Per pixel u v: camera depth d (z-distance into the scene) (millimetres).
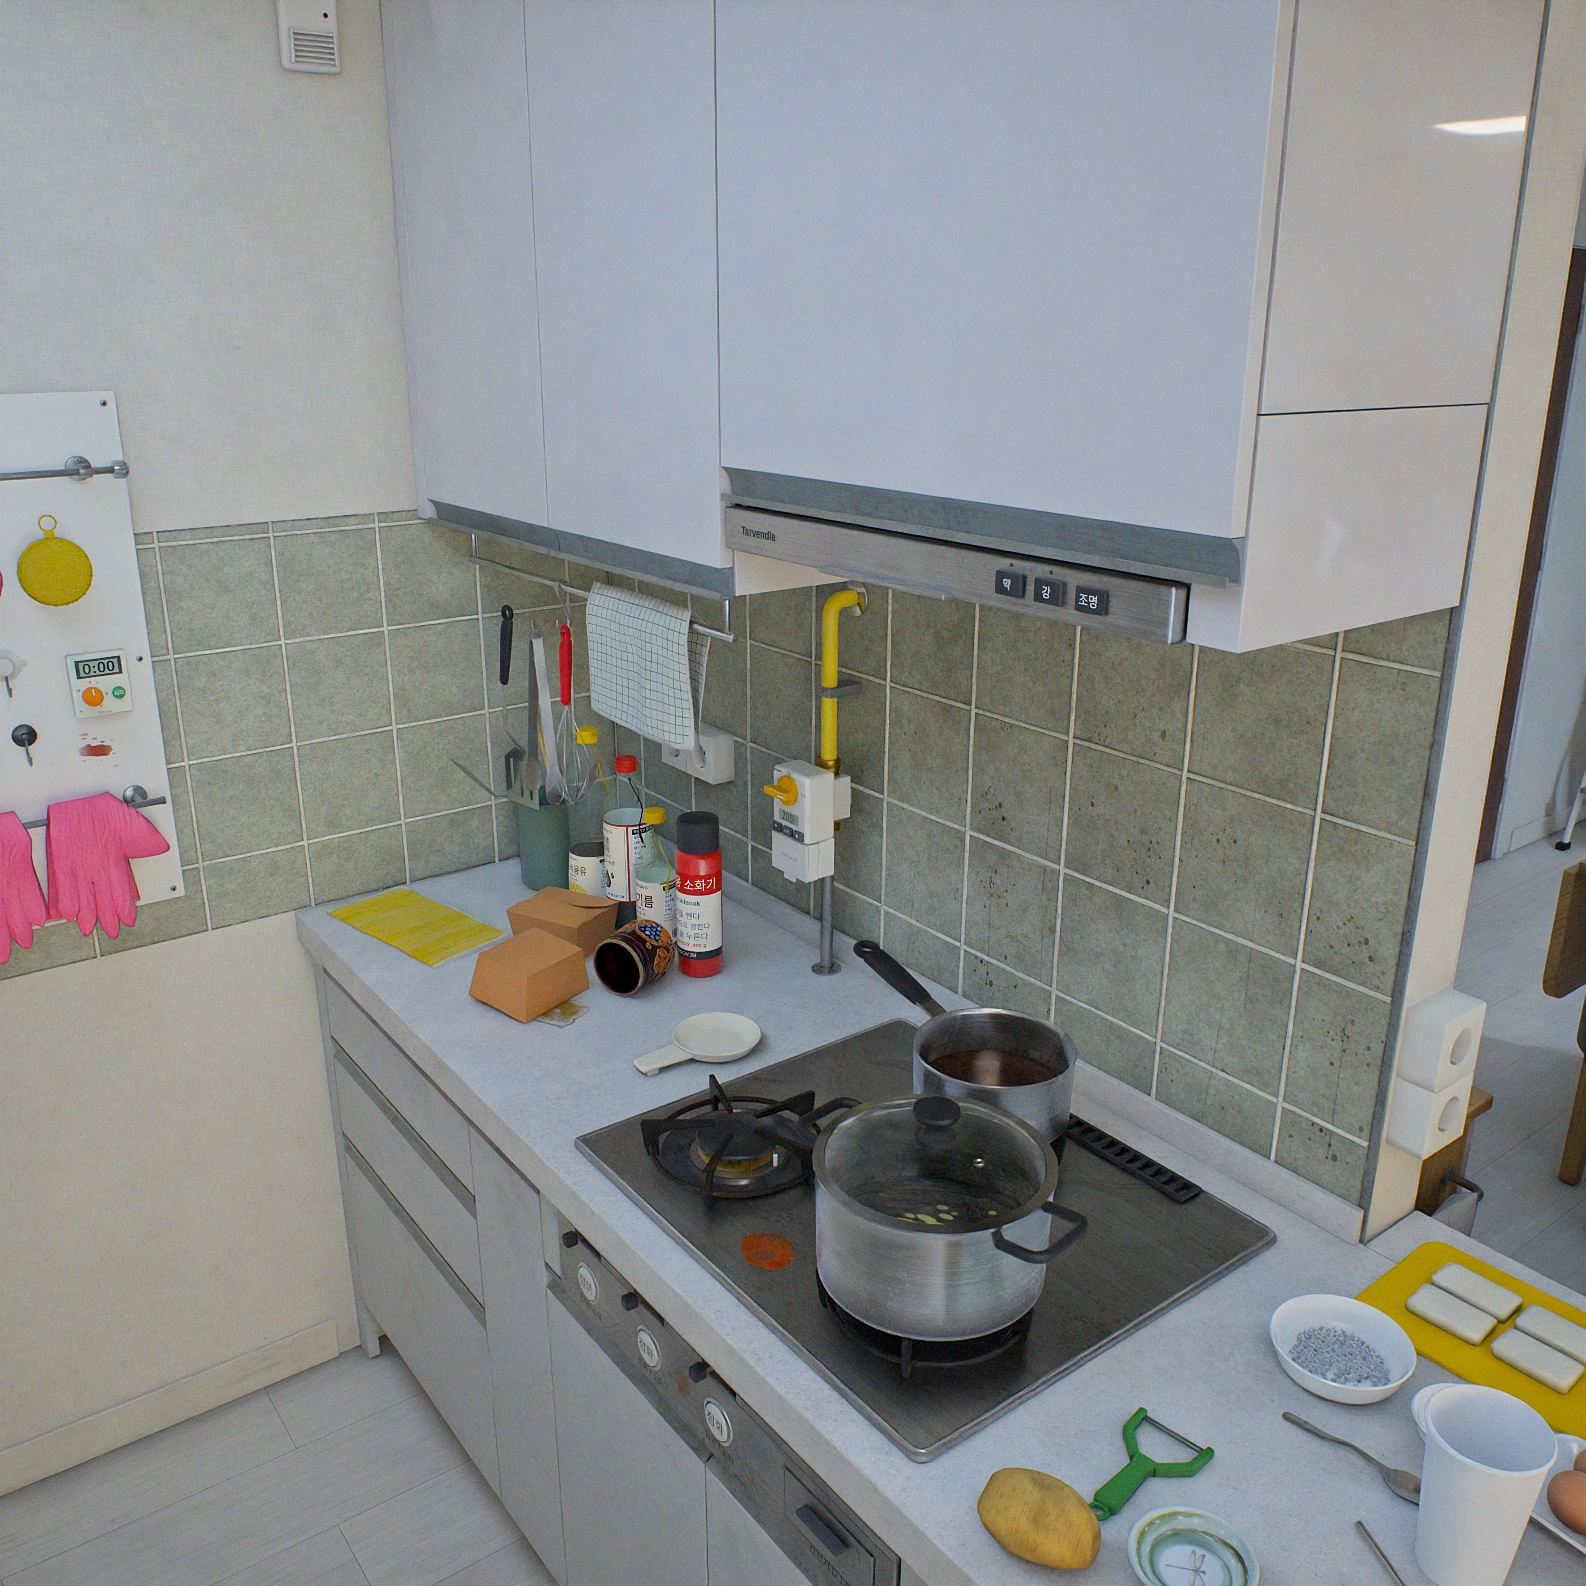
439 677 2256
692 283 1451
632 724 1805
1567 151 1120
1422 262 1037
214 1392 2325
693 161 1410
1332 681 1315
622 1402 1553
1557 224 1138
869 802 1930
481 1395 1966
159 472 1923
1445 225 1043
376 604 2161
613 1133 1587
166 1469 2203
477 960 1883
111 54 1758
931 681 1779
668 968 1967
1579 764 5026
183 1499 2146
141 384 1880
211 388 1935
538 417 1781
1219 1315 1304
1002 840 1727
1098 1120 1628
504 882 2322
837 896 2033
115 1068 2095
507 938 2107
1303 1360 1226
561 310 1682
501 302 1804
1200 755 1458
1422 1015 1318
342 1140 2309
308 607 2098
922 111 1141
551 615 2350
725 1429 1338
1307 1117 1431
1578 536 4566
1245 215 923
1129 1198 1468
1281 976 1427
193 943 2120
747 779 2169
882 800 1906
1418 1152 1348
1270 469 986
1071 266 1049
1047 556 1125
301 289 1974
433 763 2288
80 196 1779
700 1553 1462
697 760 2210
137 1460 2220
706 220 1411
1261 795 1405
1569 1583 1014
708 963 1977
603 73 1512
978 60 1083
